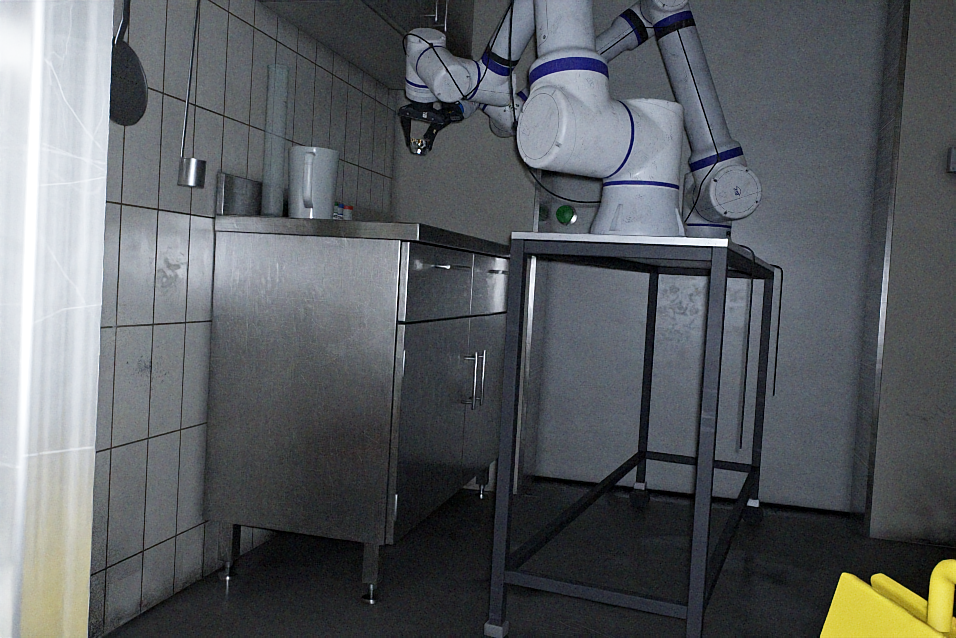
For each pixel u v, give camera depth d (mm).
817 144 3053
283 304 1999
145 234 1785
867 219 3017
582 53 1600
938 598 526
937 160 2716
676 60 2463
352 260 1953
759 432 2837
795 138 3072
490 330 2739
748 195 2446
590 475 3287
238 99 2102
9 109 222
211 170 2007
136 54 1719
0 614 226
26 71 220
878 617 563
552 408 3318
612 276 3248
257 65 2179
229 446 2043
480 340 2619
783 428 3104
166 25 1806
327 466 1980
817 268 3063
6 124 222
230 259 2031
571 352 3295
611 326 3254
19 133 221
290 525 2007
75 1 231
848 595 601
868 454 2796
